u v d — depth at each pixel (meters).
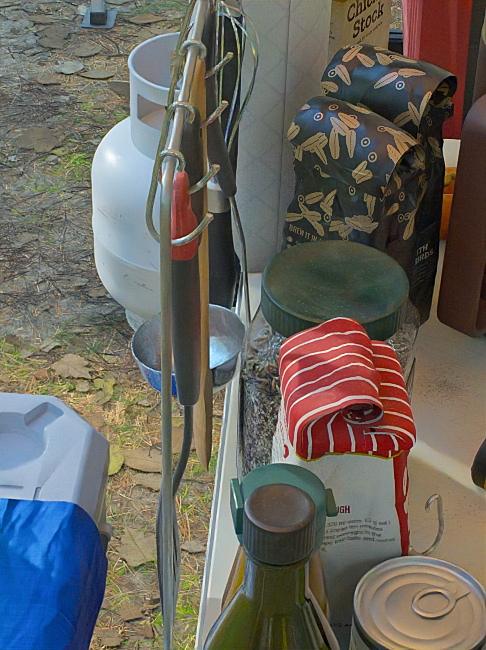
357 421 0.808
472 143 1.008
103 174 2.309
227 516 0.996
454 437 1.063
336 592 0.871
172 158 0.685
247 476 0.773
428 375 1.116
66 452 1.558
